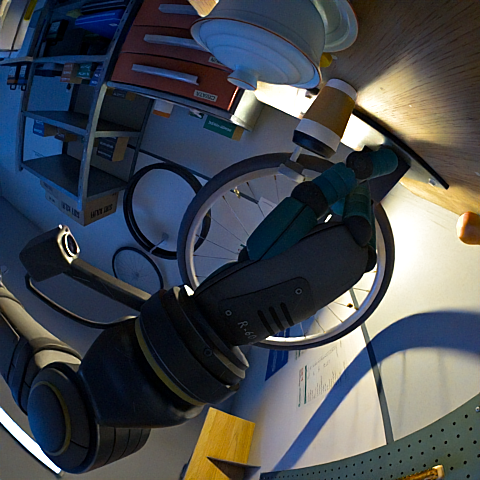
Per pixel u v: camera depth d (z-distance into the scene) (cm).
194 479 57.2
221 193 48.5
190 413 8.0
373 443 31.2
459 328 27.7
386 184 35.1
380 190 36.0
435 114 13.2
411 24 5.5
